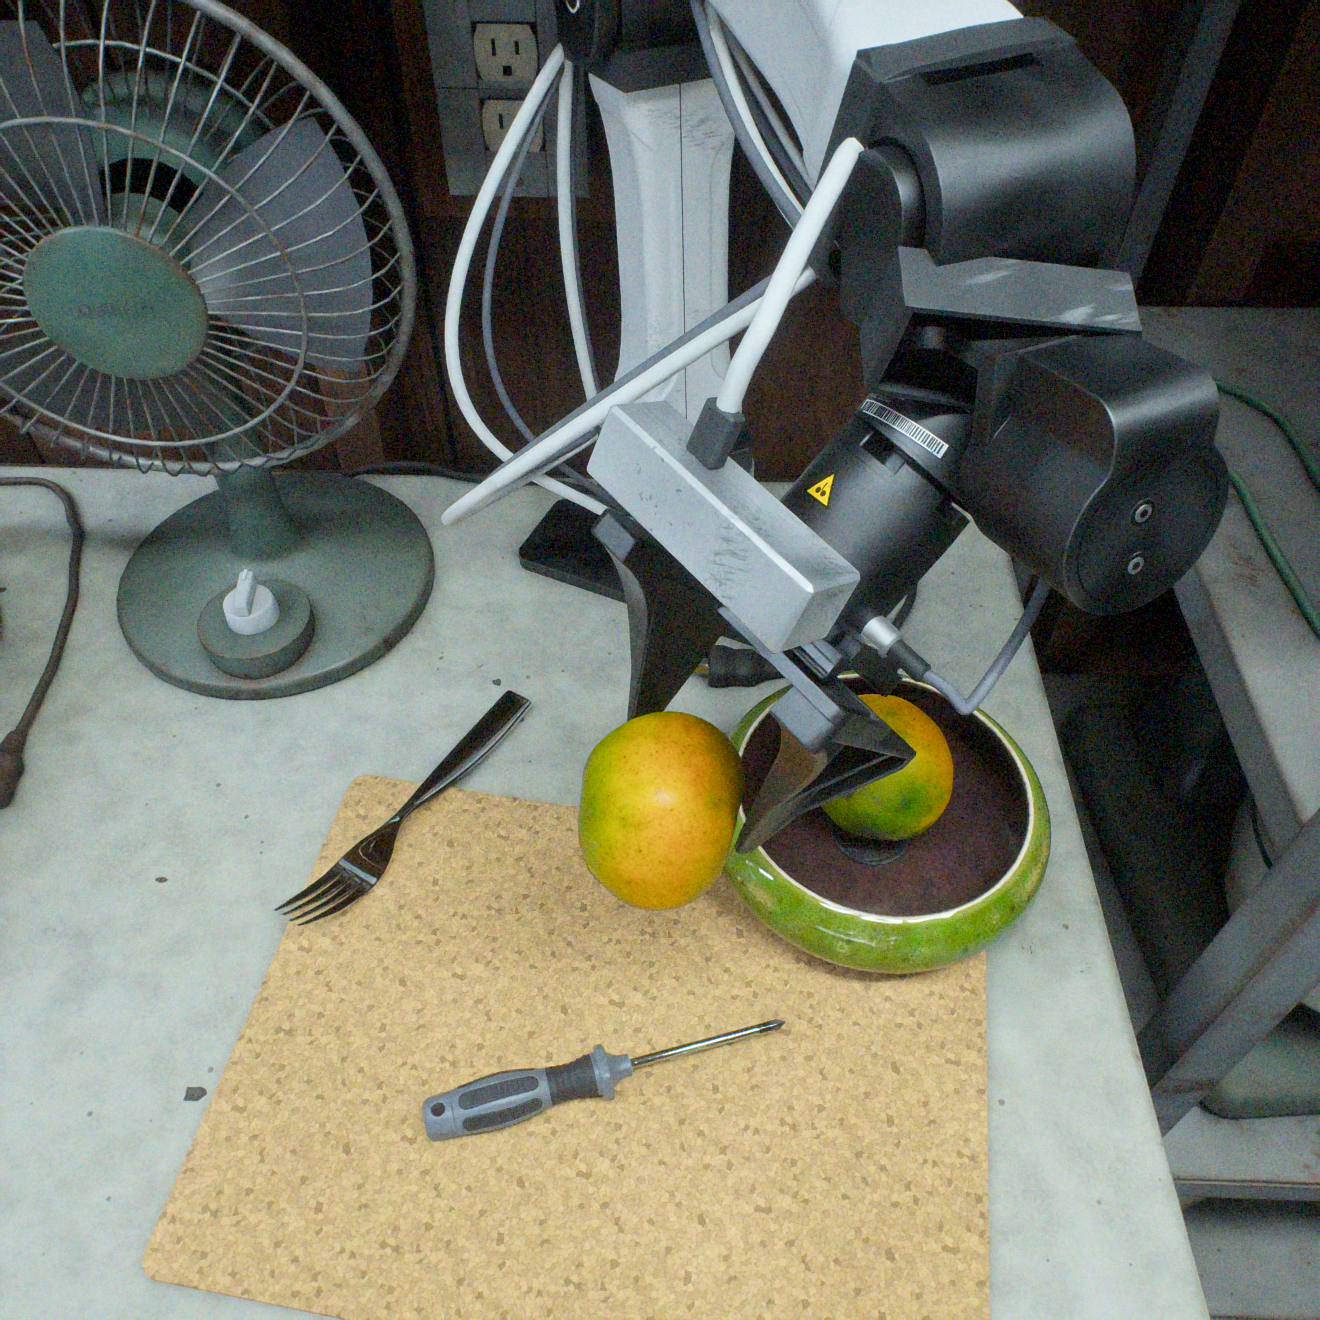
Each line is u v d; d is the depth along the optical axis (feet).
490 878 2.085
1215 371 2.361
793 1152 1.773
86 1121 1.815
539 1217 1.711
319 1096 1.827
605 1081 1.770
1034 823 1.932
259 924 2.039
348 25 2.435
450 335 1.950
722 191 1.857
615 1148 1.776
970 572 2.628
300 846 2.144
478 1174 1.750
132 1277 1.672
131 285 1.727
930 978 1.961
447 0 1.976
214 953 2.002
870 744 1.271
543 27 2.005
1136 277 2.483
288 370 3.098
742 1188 1.738
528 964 1.975
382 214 2.752
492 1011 1.919
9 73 1.605
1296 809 1.665
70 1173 1.765
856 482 1.254
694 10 1.472
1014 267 1.101
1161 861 2.902
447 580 2.604
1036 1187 1.756
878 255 1.135
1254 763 1.781
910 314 1.070
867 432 1.262
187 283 1.735
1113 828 2.984
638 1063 1.814
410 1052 1.873
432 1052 1.873
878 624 1.304
